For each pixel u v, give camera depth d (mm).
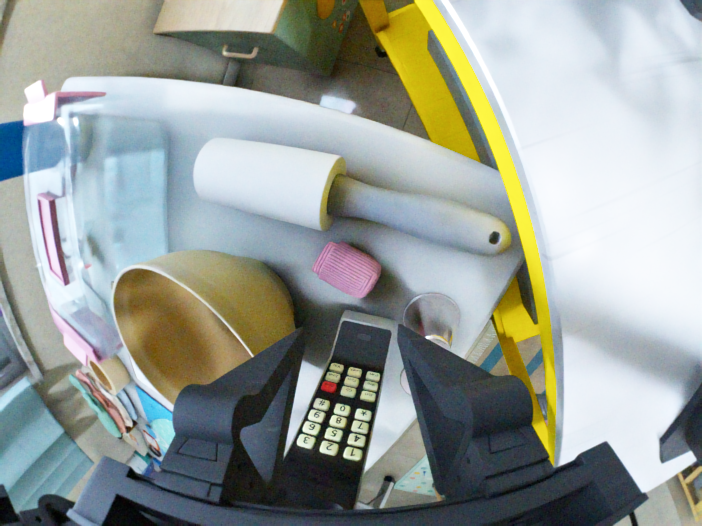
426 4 108
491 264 204
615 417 134
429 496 1632
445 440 89
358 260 200
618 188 92
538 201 105
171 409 415
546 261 116
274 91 882
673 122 70
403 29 492
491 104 105
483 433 59
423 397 103
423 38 492
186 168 228
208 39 522
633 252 99
